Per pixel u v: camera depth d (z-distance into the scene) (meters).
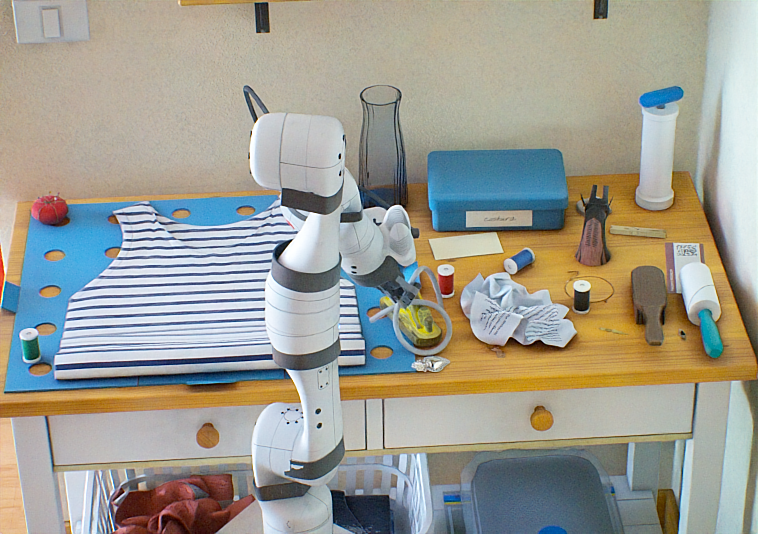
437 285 3.124
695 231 3.302
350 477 3.638
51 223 3.327
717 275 3.198
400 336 3.028
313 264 2.473
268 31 3.279
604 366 3.006
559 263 3.230
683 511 3.224
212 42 3.289
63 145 3.375
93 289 3.170
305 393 2.560
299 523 2.672
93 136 3.369
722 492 3.413
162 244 3.274
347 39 3.302
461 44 3.321
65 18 3.239
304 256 2.474
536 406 3.063
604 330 3.080
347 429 3.063
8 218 3.445
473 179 3.318
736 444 3.284
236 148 3.400
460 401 3.048
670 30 3.333
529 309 3.079
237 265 3.222
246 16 3.267
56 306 3.143
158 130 3.371
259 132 2.409
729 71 3.204
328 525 2.707
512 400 3.054
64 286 3.187
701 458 3.133
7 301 3.138
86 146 3.379
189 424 3.038
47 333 3.090
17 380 2.988
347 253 2.829
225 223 3.331
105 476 3.542
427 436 3.081
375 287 2.985
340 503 3.578
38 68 3.294
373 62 3.329
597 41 3.335
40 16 3.233
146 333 3.068
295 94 3.351
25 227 3.335
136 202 3.388
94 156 3.390
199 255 3.246
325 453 2.609
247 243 3.273
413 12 3.283
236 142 3.394
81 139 3.371
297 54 3.311
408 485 3.826
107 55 3.289
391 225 2.880
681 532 3.250
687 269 3.134
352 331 3.065
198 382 2.957
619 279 3.192
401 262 2.856
